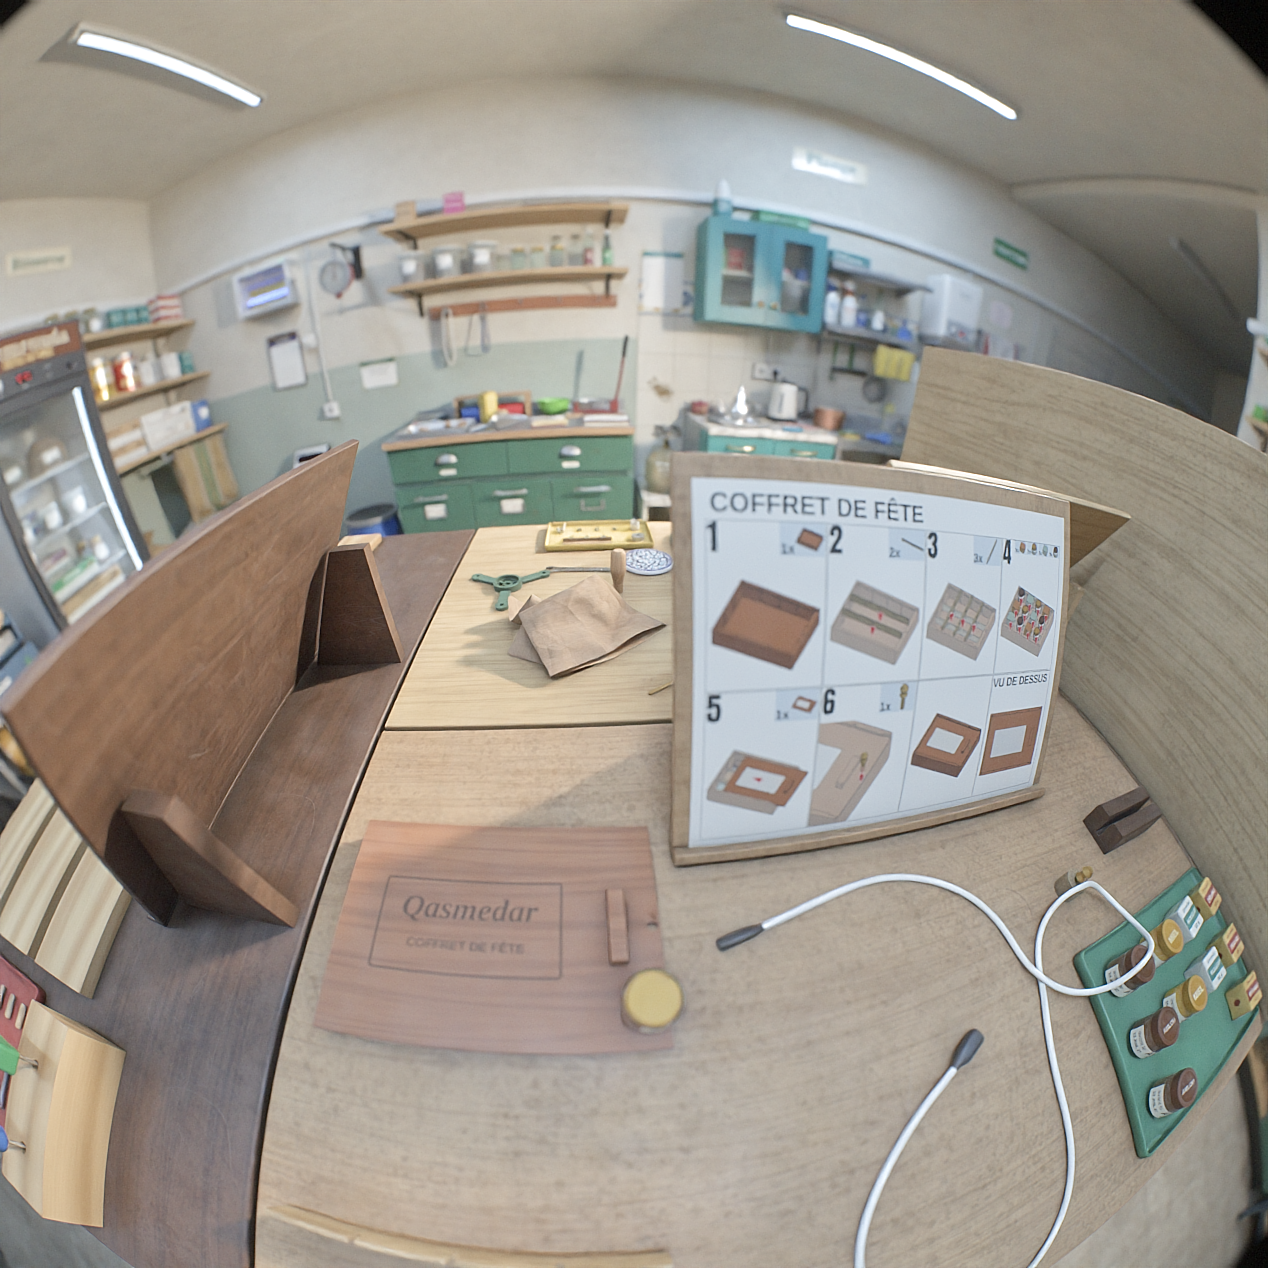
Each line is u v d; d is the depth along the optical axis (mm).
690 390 2252
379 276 1737
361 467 2388
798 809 359
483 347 1986
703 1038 250
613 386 2230
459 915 312
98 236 835
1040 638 344
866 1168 158
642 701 527
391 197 1475
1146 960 171
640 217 1668
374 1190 149
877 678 341
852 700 343
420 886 327
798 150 1382
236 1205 104
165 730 243
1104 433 382
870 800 362
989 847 344
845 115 1201
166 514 1986
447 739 477
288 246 1504
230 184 1175
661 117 1311
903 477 312
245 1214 101
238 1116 163
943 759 360
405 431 1931
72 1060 107
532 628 578
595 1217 152
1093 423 397
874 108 1065
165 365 1531
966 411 660
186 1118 144
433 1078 221
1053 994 217
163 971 233
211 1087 173
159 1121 131
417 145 1311
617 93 1218
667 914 327
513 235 1693
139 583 179
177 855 220
